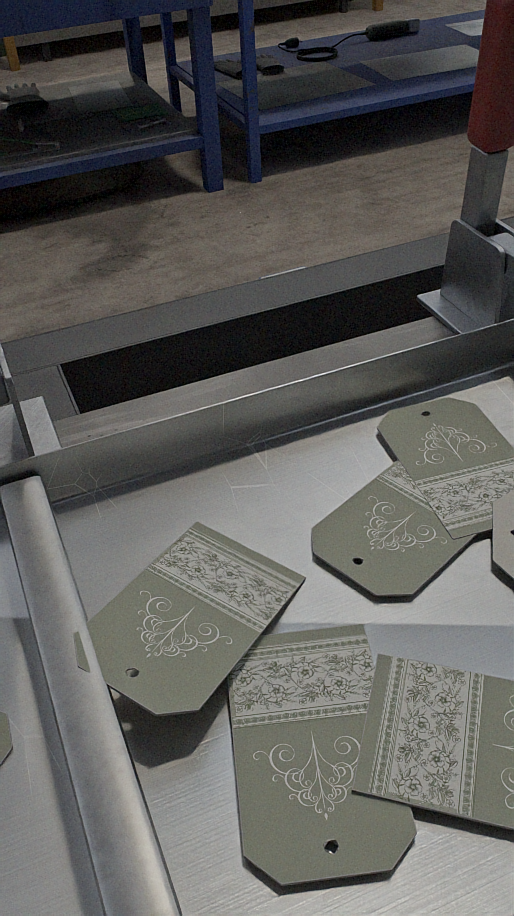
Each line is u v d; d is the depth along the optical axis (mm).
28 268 2565
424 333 474
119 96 3151
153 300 2371
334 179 2976
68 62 4357
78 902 244
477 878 244
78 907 243
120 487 384
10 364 481
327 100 3040
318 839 251
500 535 341
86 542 358
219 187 2942
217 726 286
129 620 301
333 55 3437
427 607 321
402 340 470
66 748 259
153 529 362
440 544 341
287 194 2896
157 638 296
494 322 455
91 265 2558
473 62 3303
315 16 4846
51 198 2977
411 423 403
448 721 278
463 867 246
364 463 388
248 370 455
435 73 3219
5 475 359
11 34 2387
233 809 263
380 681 291
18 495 350
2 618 328
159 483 385
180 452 391
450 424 400
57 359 483
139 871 228
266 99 3081
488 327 421
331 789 263
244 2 2602
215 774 273
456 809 255
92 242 2682
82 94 3195
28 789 272
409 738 274
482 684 288
